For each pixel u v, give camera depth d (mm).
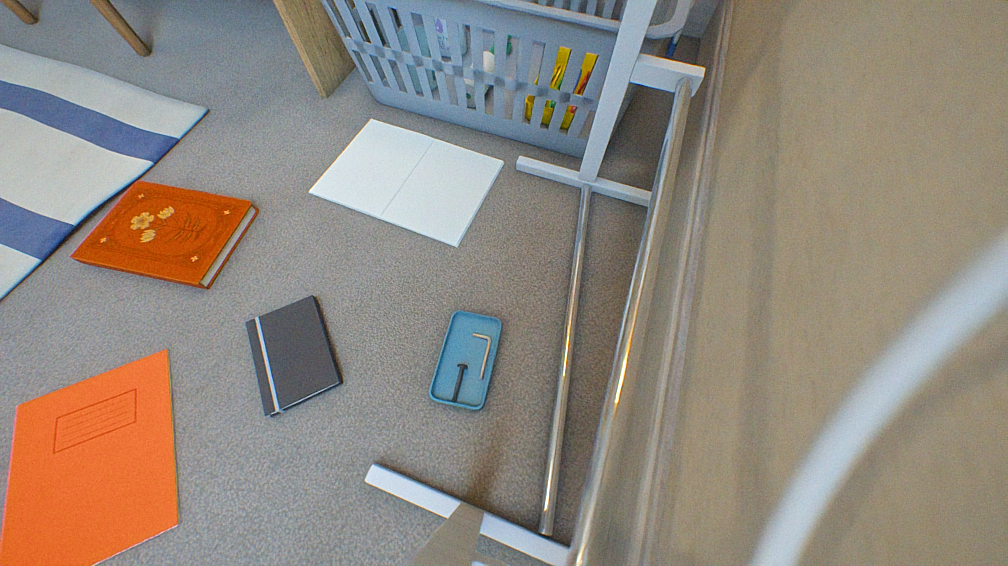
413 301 538
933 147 176
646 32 429
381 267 563
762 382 244
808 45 340
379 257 571
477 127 694
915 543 130
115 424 452
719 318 335
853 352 182
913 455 140
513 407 471
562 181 642
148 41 820
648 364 446
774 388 230
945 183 164
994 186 144
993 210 141
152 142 666
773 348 244
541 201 627
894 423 151
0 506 413
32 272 550
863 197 210
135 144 663
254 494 423
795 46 367
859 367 176
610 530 387
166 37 828
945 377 138
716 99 575
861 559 146
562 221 609
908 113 198
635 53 423
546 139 658
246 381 481
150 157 648
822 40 317
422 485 414
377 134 687
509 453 447
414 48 578
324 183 630
